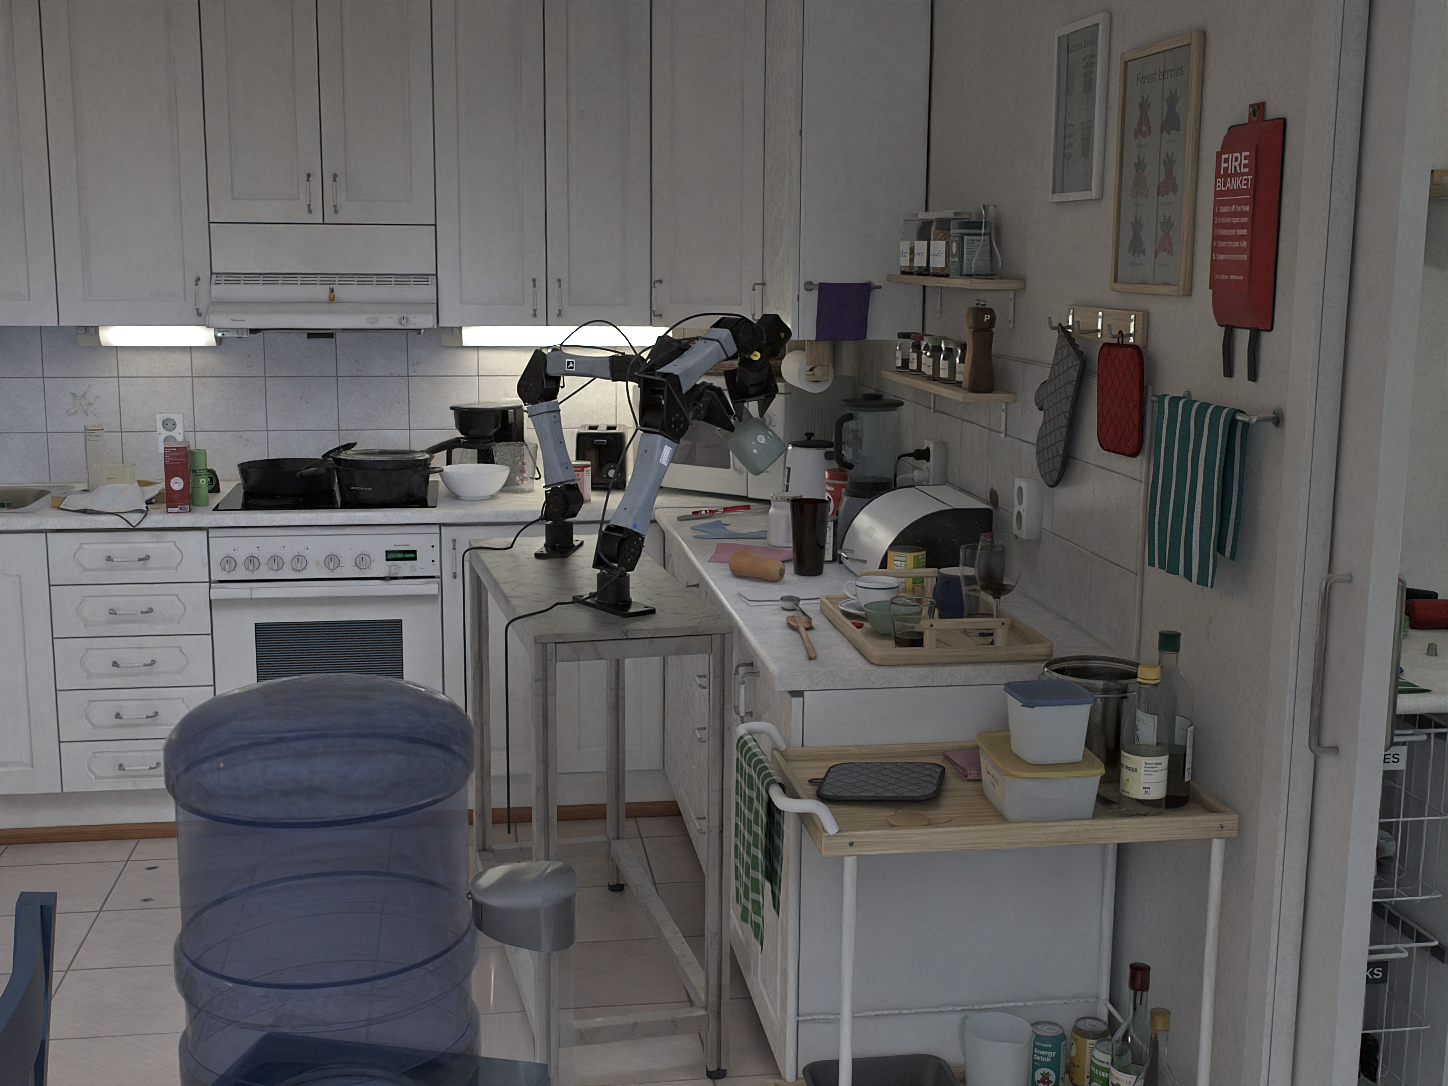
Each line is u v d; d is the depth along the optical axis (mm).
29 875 4226
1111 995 2975
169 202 4421
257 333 4435
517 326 4618
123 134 4374
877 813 2465
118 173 4389
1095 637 2992
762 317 3404
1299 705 2292
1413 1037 2881
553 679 2991
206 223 4444
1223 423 2356
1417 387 3252
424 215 4526
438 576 4451
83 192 4387
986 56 3586
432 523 4422
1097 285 2980
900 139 4016
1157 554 2599
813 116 3975
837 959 2840
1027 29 3324
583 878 4237
